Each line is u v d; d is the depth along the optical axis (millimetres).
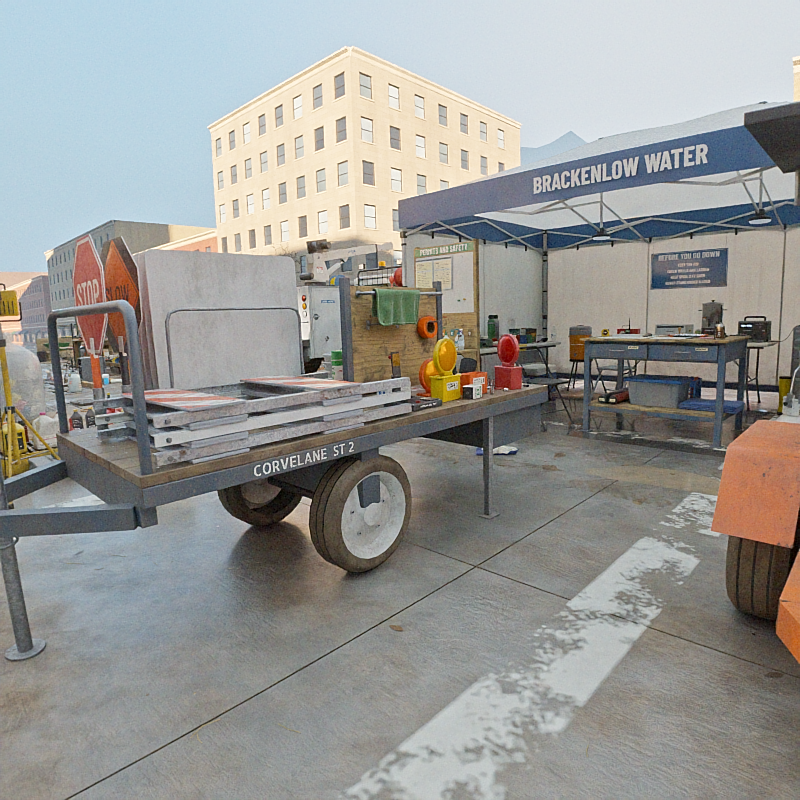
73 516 1558
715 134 3521
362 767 1281
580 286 7559
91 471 1895
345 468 2191
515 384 3096
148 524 1599
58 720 1436
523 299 7552
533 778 1229
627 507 2973
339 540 2148
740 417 4698
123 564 2432
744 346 4570
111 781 1234
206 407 1686
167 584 2238
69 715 1457
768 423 1976
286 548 2582
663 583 2119
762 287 6008
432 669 1653
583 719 1412
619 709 1441
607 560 2345
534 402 3138
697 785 1176
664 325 6521
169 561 2460
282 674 1645
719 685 1508
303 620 1950
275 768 1281
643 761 1258
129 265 1992
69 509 1576
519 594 2089
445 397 2724
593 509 2964
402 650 1756
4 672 1641
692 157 3640
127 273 2014
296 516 3005
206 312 2395
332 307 8315
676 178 3737
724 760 1240
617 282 7180
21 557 2510
